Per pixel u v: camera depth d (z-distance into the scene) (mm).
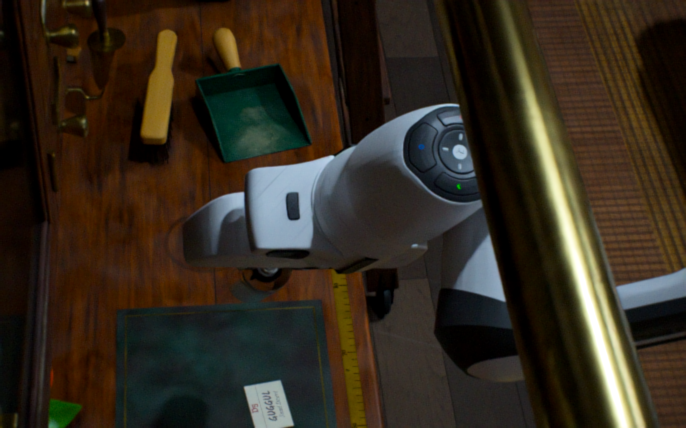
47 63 1431
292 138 1882
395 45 3491
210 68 1979
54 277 1408
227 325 1657
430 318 2884
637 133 3288
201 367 1613
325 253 1109
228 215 1150
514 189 320
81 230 1755
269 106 1925
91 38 1822
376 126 2550
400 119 1030
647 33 3548
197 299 1684
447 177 1000
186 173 1832
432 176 999
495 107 338
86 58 1984
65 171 1826
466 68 354
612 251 3024
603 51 3493
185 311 1670
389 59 3452
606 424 273
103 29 1803
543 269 302
